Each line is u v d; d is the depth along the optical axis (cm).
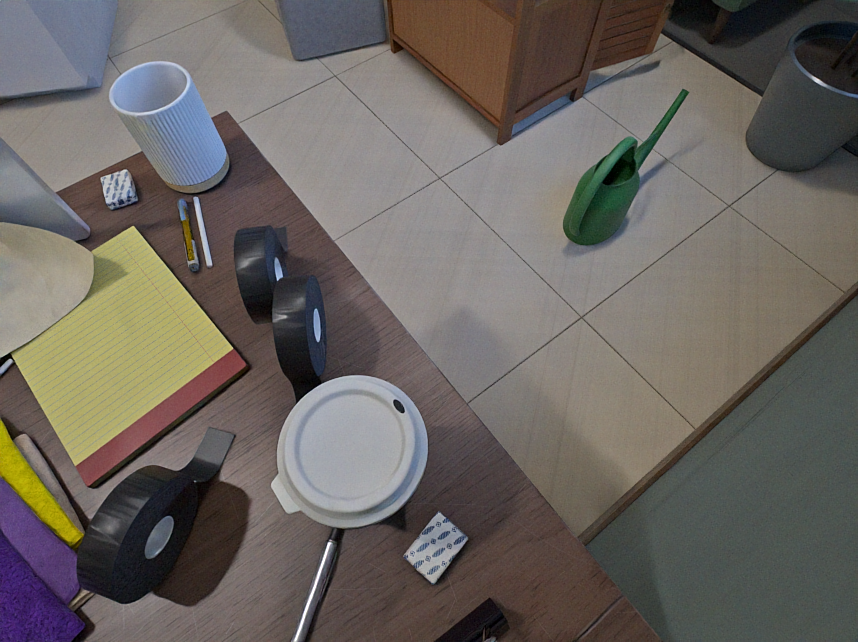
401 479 27.7
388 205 148.1
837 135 134.2
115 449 40.4
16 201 45.1
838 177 149.4
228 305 47.3
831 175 149.8
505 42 131.6
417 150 158.0
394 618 35.2
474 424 41.5
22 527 36.0
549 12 126.6
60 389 42.9
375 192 150.5
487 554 37.0
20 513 36.4
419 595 35.9
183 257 49.9
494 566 36.6
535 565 36.6
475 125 162.6
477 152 157.1
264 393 43.2
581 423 116.8
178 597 36.1
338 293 47.6
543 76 146.6
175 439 41.5
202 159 50.4
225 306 47.2
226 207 52.8
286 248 49.9
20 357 44.4
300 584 36.4
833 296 130.9
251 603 35.9
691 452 100.1
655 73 172.6
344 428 29.5
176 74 48.1
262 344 45.3
